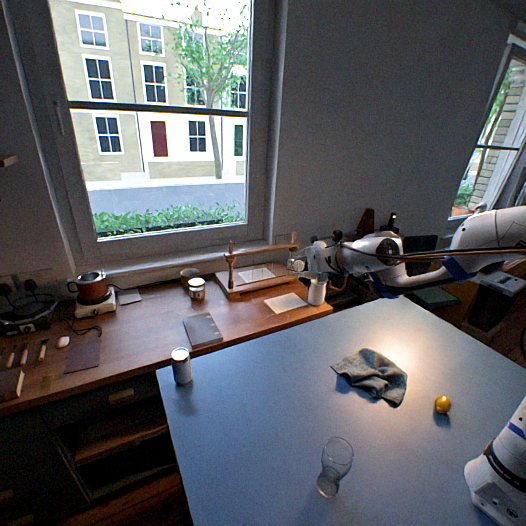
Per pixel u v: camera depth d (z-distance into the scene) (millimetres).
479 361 1148
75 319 1292
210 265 1762
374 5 1521
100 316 1323
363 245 675
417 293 2501
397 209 2402
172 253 1726
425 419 899
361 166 1997
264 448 798
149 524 1303
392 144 2047
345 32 1514
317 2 1378
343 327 1321
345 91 1676
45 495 1130
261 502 676
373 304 1512
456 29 1864
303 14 1374
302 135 1670
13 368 1012
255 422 870
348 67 1616
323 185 1909
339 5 1434
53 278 1331
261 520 642
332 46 1516
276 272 1722
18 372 958
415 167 2279
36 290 1348
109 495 1400
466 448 813
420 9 1666
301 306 1483
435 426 877
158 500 1397
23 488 1060
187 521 1324
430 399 971
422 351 1193
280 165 1689
